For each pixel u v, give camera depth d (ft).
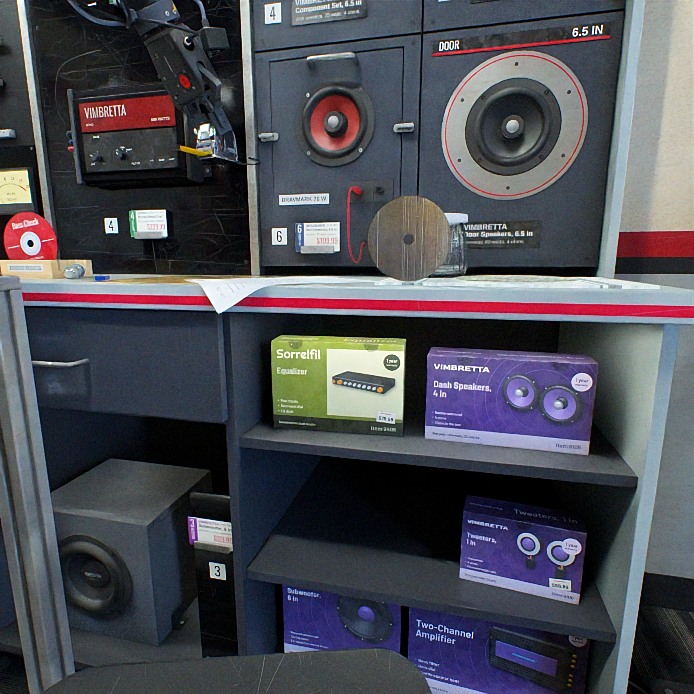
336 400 2.556
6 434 1.778
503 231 2.871
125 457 4.648
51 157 3.546
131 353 2.468
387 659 1.091
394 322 4.081
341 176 3.049
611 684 2.280
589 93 2.625
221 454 4.790
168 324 2.378
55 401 2.658
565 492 3.331
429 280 2.299
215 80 2.559
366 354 2.470
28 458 1.842
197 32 2.392
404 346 2.433
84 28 3.278
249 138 3.107
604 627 2.270
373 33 2.834
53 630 1.999
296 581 2.625
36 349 2.618
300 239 3.148
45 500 1.934
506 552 2.497
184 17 3.093
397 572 2.669
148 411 2.515
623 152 2.558
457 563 2.747
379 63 2.860
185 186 3.327
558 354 2.414
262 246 3.275
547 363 2.258
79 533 3.237
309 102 2.986
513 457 2.269
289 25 2.942
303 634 3.099
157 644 3.266
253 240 3.241
